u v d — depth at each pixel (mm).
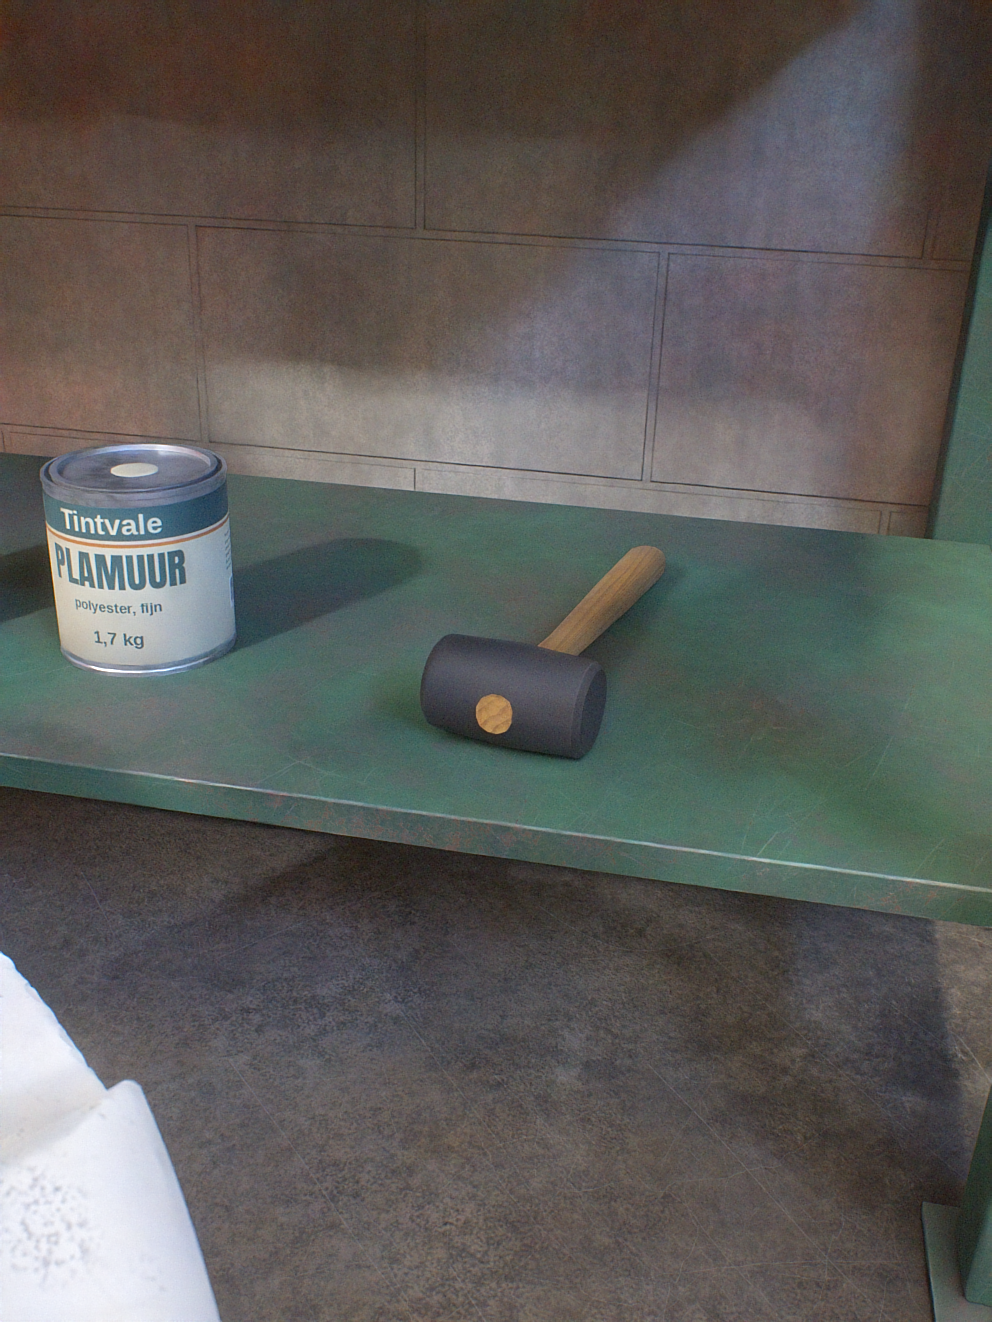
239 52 1139
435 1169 743
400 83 1122
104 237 1233
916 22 1023
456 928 948
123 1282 235
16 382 1314
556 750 713
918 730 774
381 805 680
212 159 1182
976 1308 662
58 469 803
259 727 753
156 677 808
